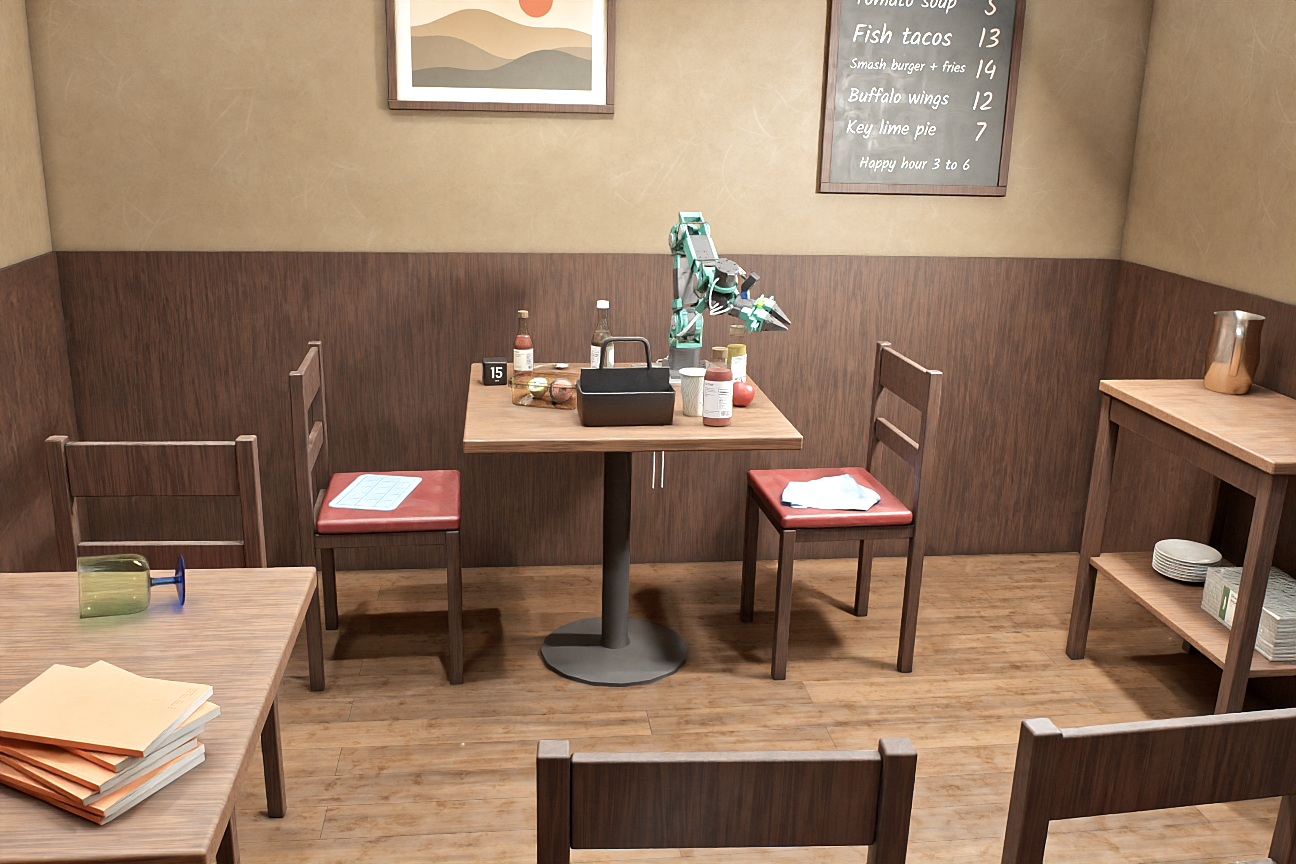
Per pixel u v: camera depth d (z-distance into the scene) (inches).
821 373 147.18
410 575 146.20
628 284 140.82
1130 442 145.38
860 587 136.38
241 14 127.23
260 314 136.48
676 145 137.25
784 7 134.10
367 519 112.79
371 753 106.20
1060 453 154.63
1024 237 145.82
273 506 143.54
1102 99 141.83
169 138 130.09
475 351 140.94
